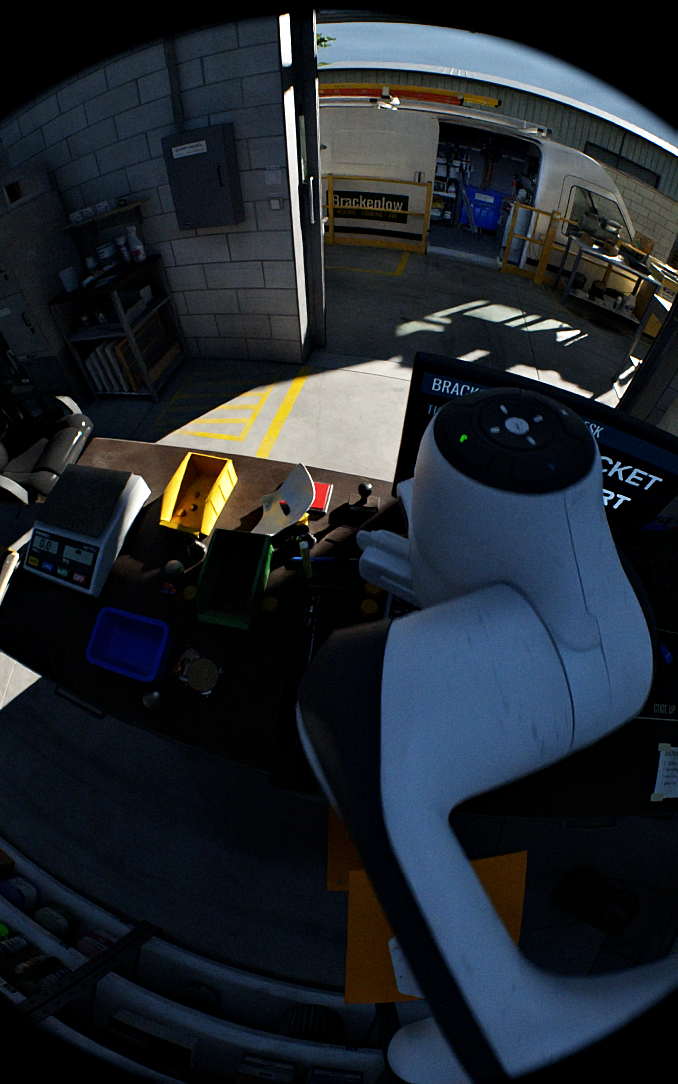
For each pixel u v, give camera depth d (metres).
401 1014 0.754
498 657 0.138
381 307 2.897
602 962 0.791
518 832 1.225
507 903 0.483
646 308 2.710
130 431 2.258
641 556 0.791
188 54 0.542
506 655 0.137
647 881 0.979
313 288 2.137
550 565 0.131
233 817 1.302
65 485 0.802
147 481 0.911
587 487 0.124
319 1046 0.497
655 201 2.852
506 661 0.136
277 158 1.193
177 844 1.233
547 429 0.134
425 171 2.759
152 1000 0.552
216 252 1.771
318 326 2.411
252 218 1.547
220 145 1.057
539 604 0.143
